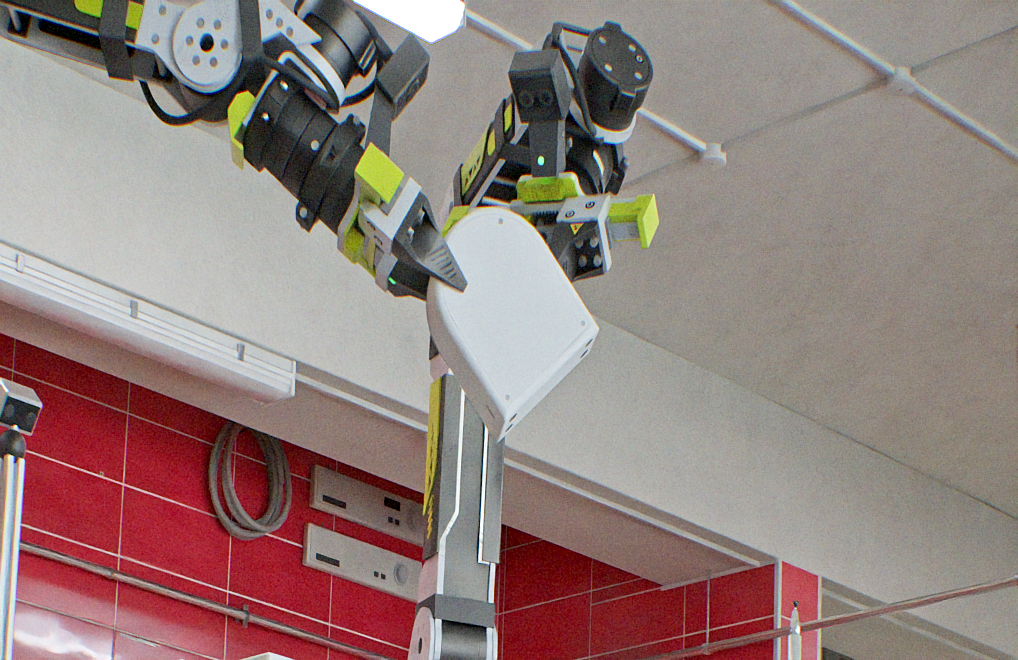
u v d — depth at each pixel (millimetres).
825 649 11655
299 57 1988
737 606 9314
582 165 2126
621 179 2184
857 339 8670
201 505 9274
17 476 2408
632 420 8707
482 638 2367
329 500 9654
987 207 7639
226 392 7966
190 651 9177
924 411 9258
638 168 7559
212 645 9249
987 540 10143
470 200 2361
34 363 8815
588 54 2117
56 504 8825
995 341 8602
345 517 9721
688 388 8932
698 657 9425
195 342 7424
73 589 8842
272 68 1965
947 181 7495
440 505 2366
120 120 7283
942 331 8554
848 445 9553
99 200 7204
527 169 2377
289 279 7678
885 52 6798
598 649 9826
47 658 8738
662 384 8836
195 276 7424
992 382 8949
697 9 6655
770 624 9180
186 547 9207
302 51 1977
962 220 7736
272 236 7647
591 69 2115
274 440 9393
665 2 6632
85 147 7187
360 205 1932
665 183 7641
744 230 7915
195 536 9241
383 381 7910
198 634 9208
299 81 1965
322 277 7773
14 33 2040
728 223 7875
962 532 10025
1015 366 8796
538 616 10106
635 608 9707
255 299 7576
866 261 8068
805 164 7458
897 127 7198
